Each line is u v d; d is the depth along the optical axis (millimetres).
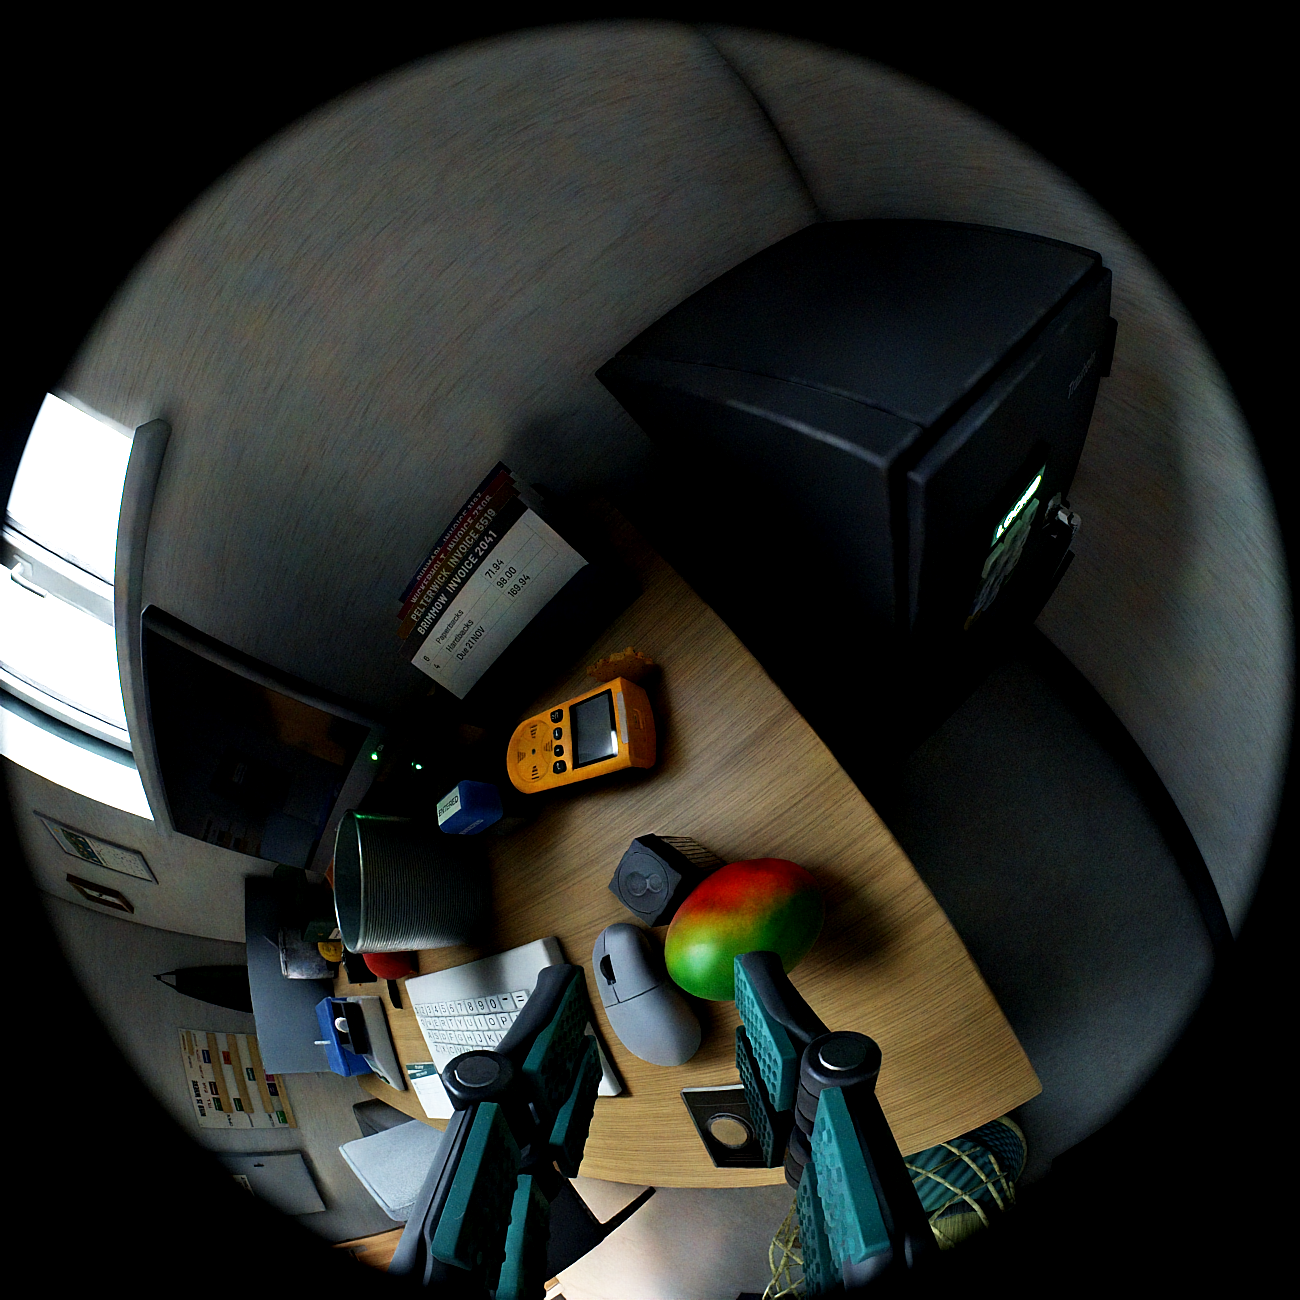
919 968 122
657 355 244
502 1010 242
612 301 290
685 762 251
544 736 292
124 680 190
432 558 361
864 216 192
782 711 223
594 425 401
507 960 255
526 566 308
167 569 208
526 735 306
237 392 163
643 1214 399
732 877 156
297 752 301
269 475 245
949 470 104
